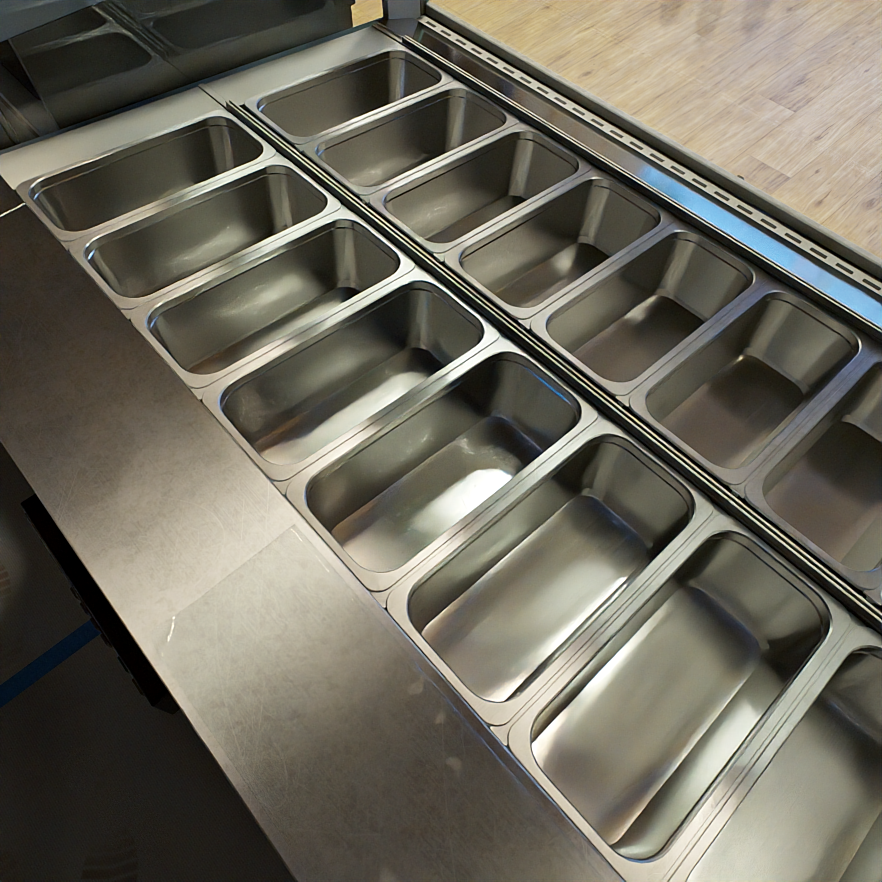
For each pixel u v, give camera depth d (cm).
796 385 101.6
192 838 130.7
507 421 94.3
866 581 70.7
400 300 93.5
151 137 107.0
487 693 73.3
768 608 75.7
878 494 91.5
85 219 107.4
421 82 129.0
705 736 71.6
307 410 93.1
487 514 72.3
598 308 100.0
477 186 116.9
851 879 64.5
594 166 110.7
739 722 67.2
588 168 109.9
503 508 72.9
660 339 105.5
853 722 73.9
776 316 99.0
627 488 83.4
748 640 78.6
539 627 77.9
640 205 107.1
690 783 64.2
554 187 106.4
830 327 94.3
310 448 89.8
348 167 116.4
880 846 65.1
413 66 128.5
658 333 106.2
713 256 102.0
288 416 91.5
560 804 57.0
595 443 80.5
